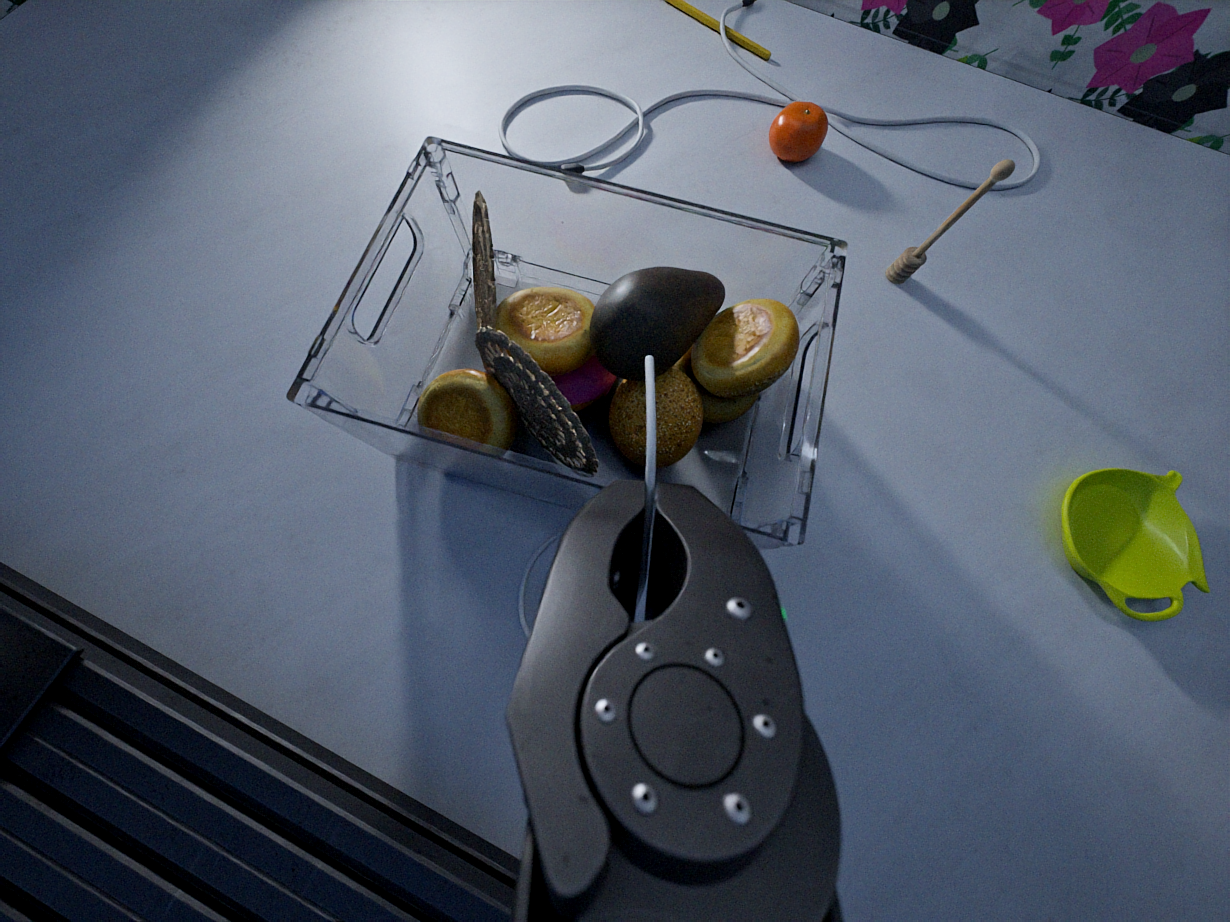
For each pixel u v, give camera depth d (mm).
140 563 293
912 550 315
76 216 369
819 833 78
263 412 326
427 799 261
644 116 426
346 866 224
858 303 373
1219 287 392
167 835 220
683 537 129
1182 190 424
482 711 276
